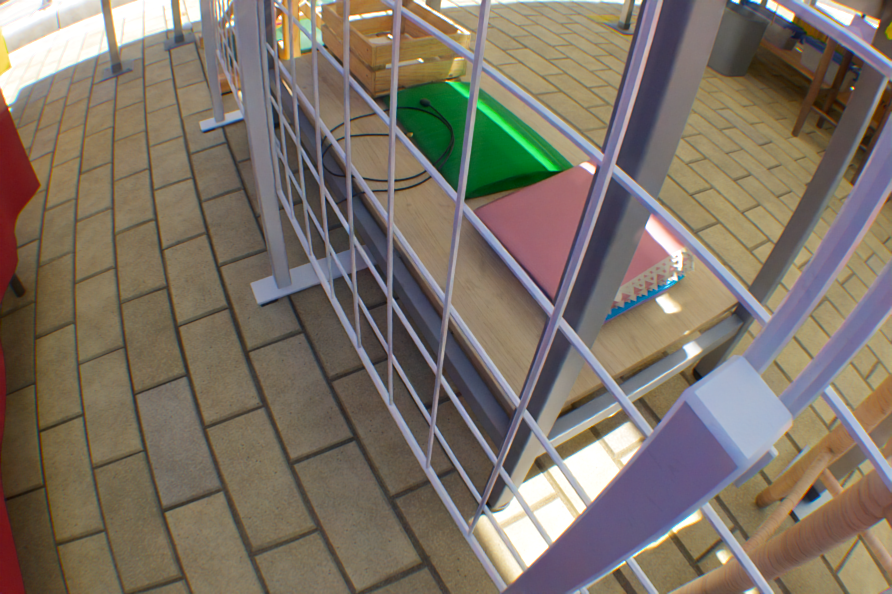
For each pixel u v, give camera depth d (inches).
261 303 32.61
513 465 21.10
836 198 50.84
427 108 35.45
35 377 26.89
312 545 23.54
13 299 30.38
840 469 23.71
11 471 22.09
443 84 38.13
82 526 21.41
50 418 25.12
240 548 22.79
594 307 13.75
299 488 25.63
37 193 38.75
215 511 23.85
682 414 4.60
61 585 18.76
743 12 67.23
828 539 10.33
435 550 24.12
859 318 3.56
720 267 5.24
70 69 57.40
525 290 26.39
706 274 28.61
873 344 35.88
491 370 11.28
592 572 7.23
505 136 33.71
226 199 39.32
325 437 27.60
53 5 71.72
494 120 35.08
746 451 4.10
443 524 25.08
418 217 29.16
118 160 42.20
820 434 29.76
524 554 24.31
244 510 24.16
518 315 25.30
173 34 63.63
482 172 30.93
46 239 34.81
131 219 37.04
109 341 29.53
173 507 23.66
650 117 9.44
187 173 41.26
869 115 16.58
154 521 22.73
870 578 22.27
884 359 34.85
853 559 23.38
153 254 34.84
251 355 30.35
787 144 57.52
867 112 16.43
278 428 27.59
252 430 27.22
